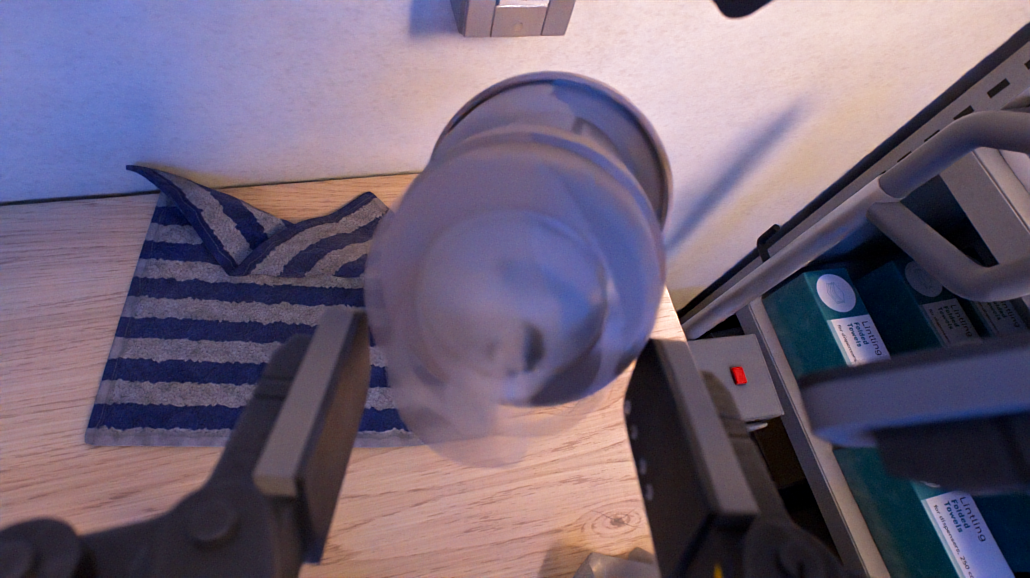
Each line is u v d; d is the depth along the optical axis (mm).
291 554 70
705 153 613
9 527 58
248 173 477
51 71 349
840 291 861
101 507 354
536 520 393
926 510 724
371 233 468
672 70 475
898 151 660
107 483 360
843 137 649
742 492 73
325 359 84
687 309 1188
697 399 86
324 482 78
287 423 74
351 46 381
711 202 731
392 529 376
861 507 823
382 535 373
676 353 95
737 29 447
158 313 410
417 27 378
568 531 394
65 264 419
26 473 355
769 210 797
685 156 610
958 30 511
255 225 441
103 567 60
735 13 109
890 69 544
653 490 90
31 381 379
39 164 416
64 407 376
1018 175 573
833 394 60
